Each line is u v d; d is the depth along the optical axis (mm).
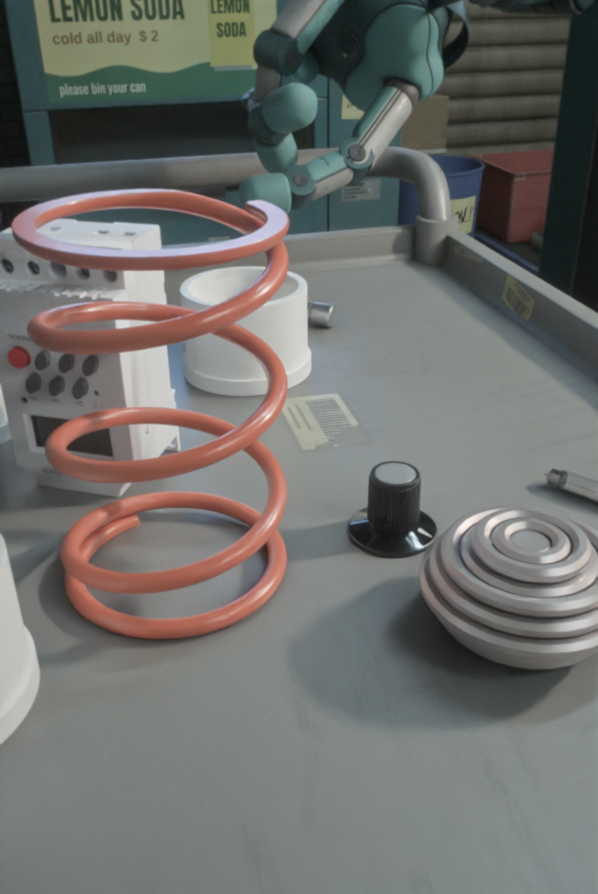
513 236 2541
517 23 2680
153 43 1804
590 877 195
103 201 261
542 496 336
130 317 283
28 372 320
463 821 208
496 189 2559
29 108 1798
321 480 348
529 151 2726
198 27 1814
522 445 372
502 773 221
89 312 272
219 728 235
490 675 251
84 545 301
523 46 2728
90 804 214
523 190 2474
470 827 207
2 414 375
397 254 606
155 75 1834
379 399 413
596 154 921
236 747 229
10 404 330
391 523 303
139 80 1830
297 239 582
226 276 447
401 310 520
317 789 217
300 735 232
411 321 504
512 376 435
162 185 589
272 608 279
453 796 215
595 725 234
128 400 316
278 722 236
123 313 281
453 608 248
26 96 1786
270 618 274
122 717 238
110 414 294
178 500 322
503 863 199
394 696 244
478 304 528
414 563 299
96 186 576
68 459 245
